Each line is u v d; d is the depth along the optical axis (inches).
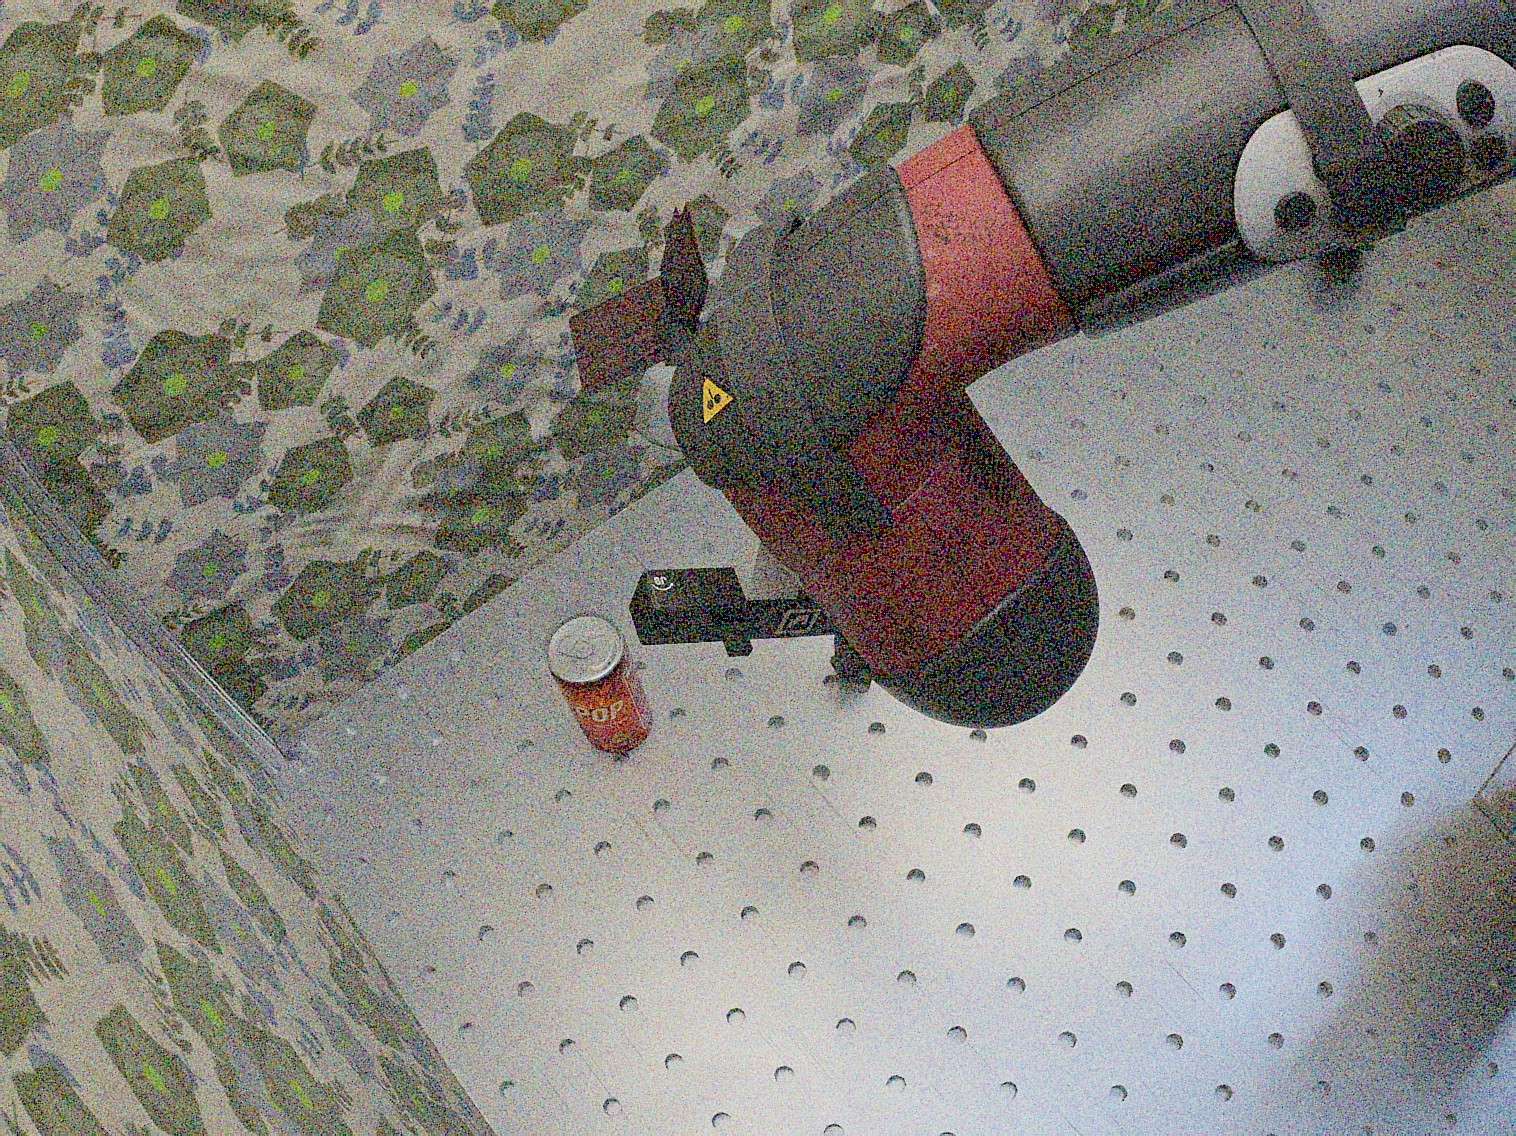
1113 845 32.04
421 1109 23.94
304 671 33.92
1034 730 34.02
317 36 20.95
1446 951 29.25
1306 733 33.20
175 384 24.42
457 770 34.65
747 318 13.74
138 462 25.04
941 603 15.82
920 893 31.82
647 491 39.19
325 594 32.40
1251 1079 28.22
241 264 23.59
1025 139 12.29
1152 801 32.60
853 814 33.14
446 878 33.28
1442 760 32.75
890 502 14.54
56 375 21.88
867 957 31.01
